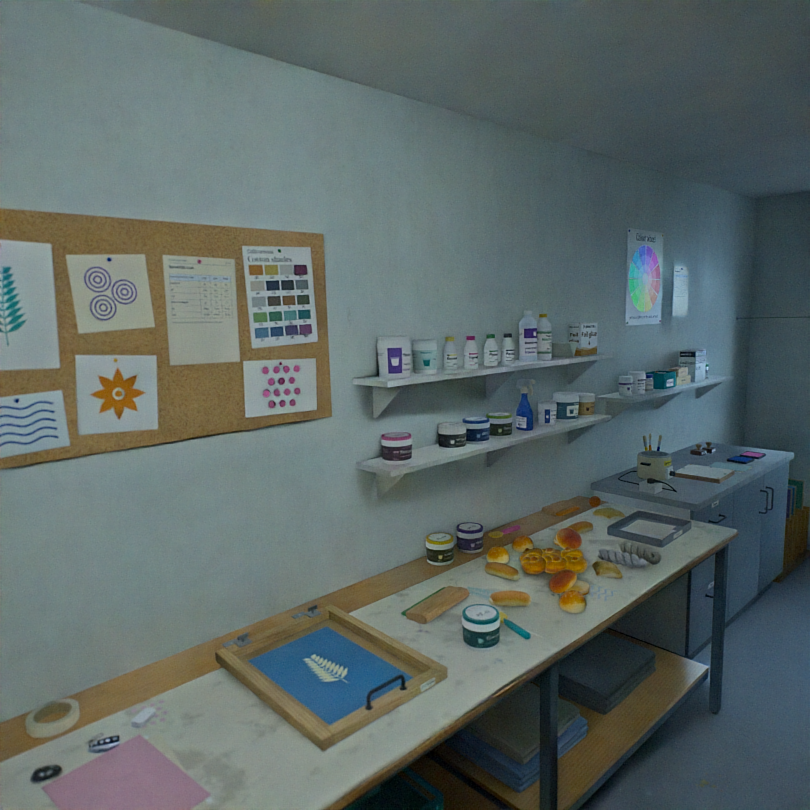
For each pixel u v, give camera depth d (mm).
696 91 2246
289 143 1913
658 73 2063
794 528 4301
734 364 4532
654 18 1671
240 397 1860
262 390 1906
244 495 1914
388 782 2052
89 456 1601
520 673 1649
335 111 2016
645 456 3292
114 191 1586
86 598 1626
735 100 2358
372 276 2179
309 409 2029
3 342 1439
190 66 1689
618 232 3273
